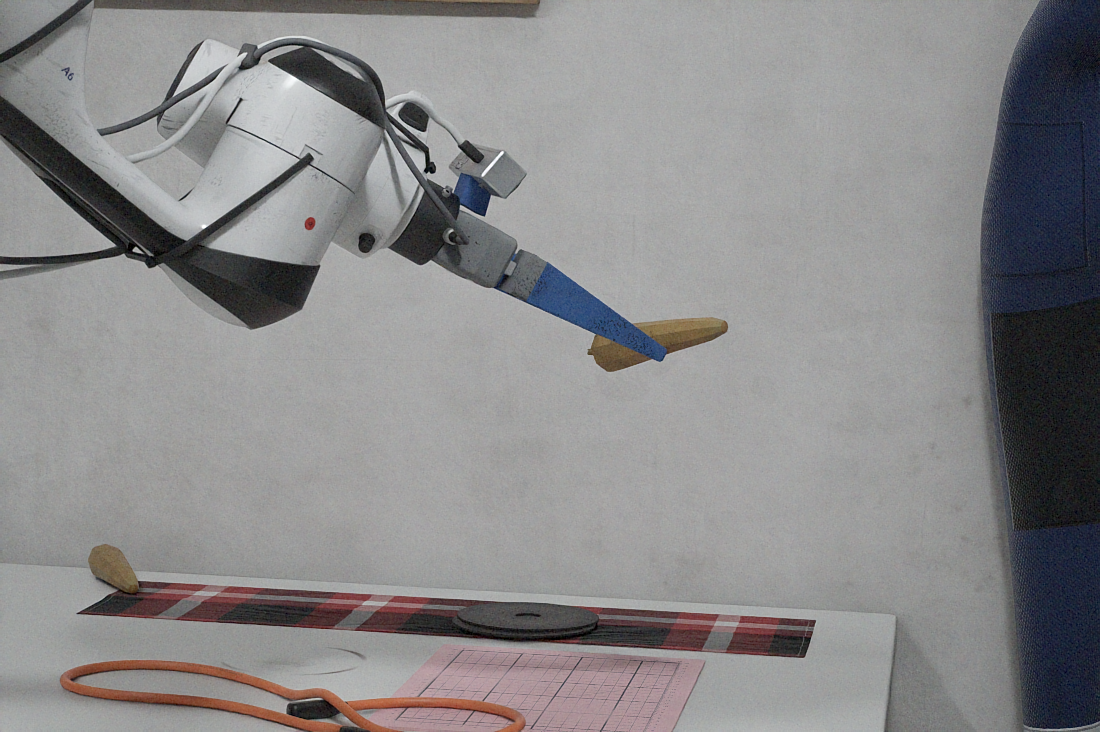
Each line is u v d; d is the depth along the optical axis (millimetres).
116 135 2417
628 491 2370
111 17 2408
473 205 1793
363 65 1687
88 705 1879
